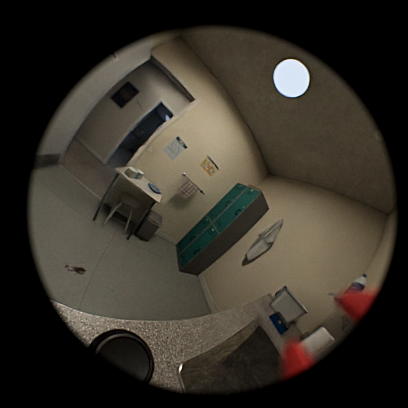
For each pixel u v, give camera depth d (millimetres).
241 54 438
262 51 321
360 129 277
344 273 502
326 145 683
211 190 1737
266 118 1049
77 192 743
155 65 984
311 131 721
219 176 1675
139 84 1126
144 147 1055
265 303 569
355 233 575
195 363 86
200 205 1786
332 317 341
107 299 445
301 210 1205
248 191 1504
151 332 105
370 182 418
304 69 266
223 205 1702
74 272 357
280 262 1041
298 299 642
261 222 1555
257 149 1699
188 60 636
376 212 430
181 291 1122
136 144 4279
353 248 537
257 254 1230
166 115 3338
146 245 1303
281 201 1513
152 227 1312
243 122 1368
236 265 1390
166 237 1790
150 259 1171
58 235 367
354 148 426
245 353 240
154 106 1531
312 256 830
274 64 389
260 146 1619
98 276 513
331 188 967
